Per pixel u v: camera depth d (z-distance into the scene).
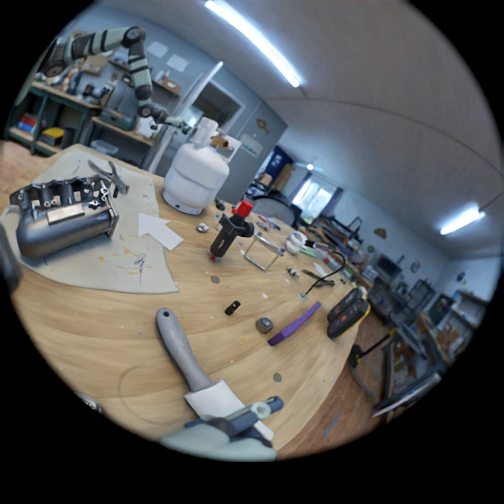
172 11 0.692
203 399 0.065
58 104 0.723
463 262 0.961
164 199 0.493
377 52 0.496
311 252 0.963
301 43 0.866
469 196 0.531
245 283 0.364
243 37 1.077
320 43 0.757
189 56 1.563
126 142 1.801
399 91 0.659
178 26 1.019
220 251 0.357
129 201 0.349
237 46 1.283
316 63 1.035
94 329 0.081
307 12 0.484
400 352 0.863
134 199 0.373
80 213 0.134
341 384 0.646
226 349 0.174
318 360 0.207
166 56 1.394
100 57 0.790
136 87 0.324
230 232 0.336
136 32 0.179
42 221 0.073
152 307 0.173
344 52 0.708
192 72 1.750
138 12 0.572
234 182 3.262
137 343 0.109
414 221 2.342
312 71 1.186
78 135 0.950
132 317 0.136
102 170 0.331
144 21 0.792
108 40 0.140
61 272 0.093
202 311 0.223
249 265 0.454
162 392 0.066
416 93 0.526
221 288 0.304
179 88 1.658
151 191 0.475
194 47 1.498
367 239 3.650
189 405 0.064
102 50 0.158
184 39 1.336
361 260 3.592
